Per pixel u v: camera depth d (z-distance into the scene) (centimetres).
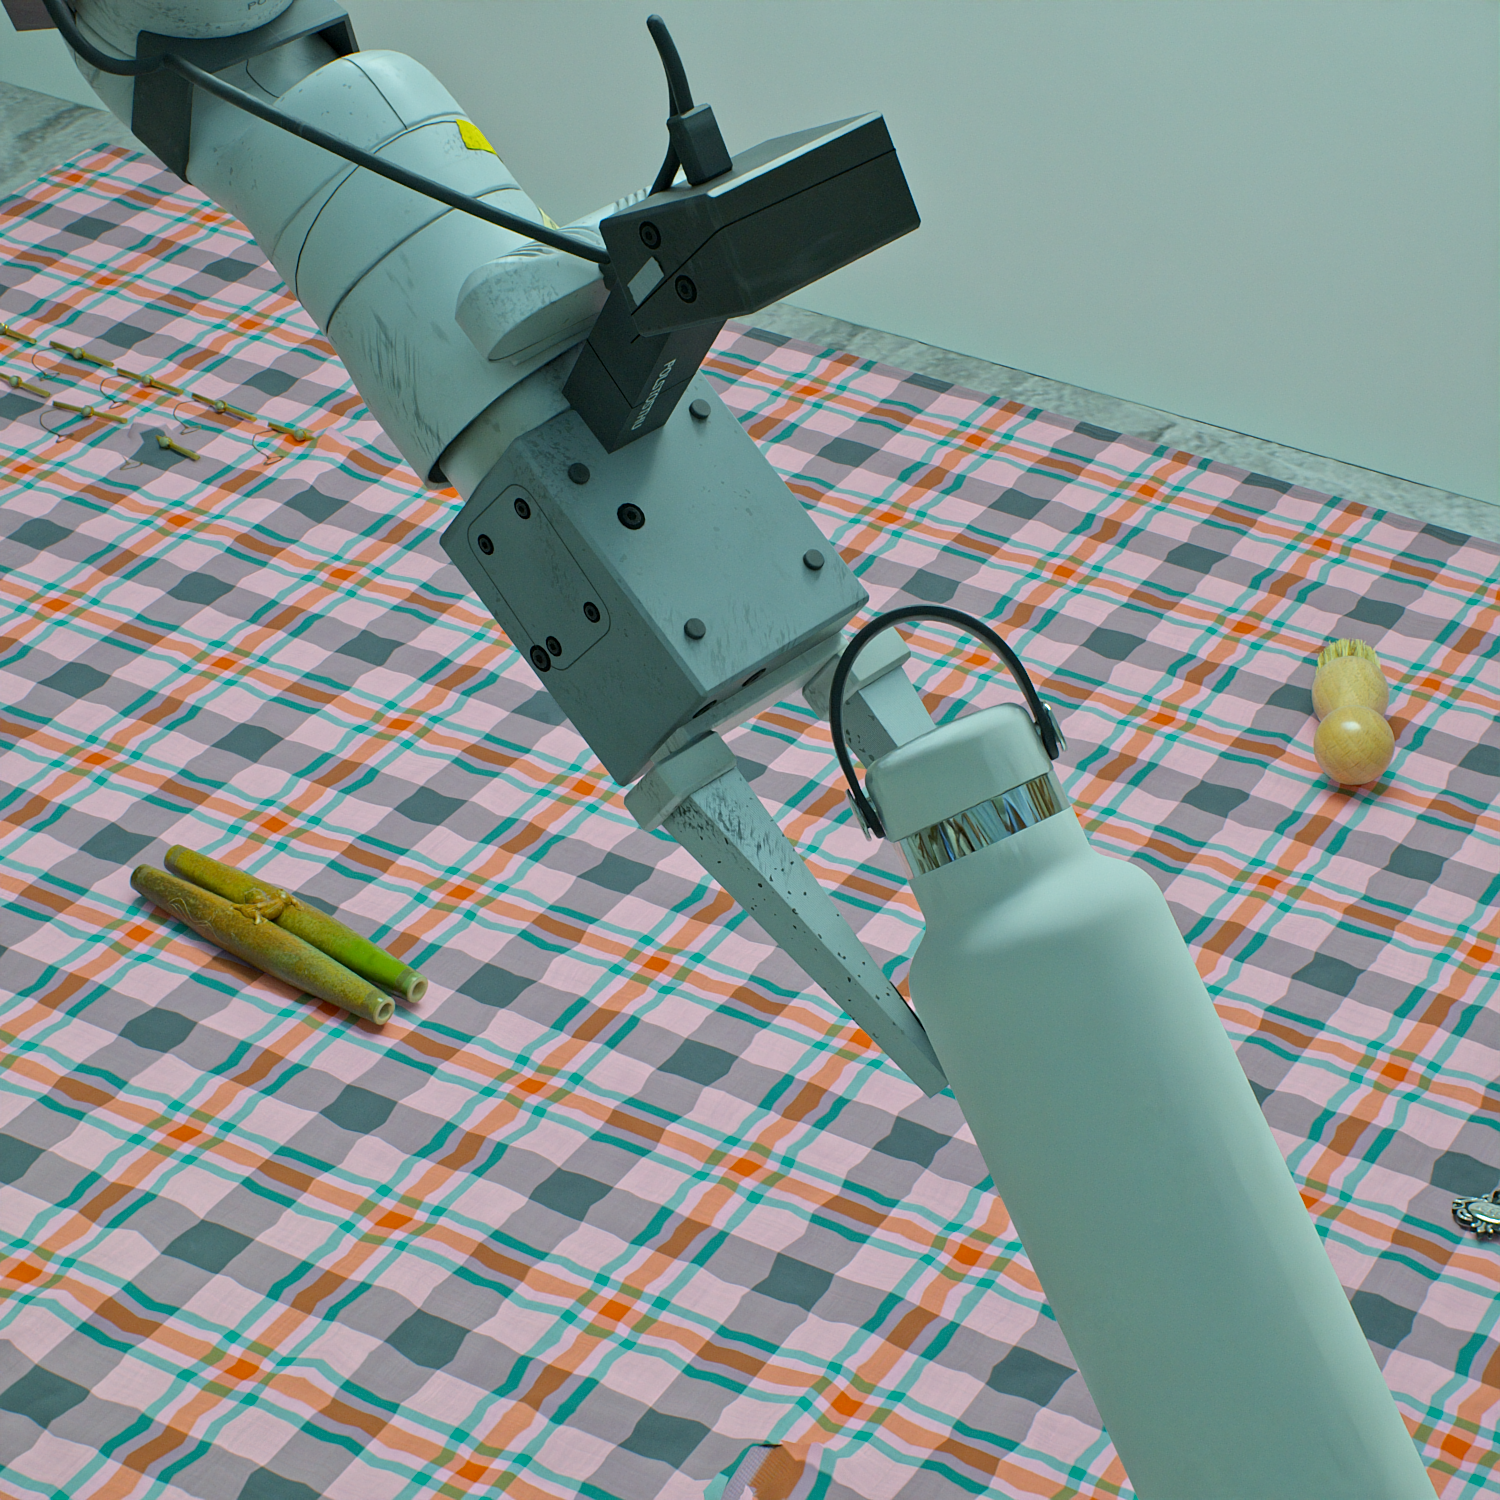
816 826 189.9
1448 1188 167.8
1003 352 232.2
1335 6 210.5
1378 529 217.1
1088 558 213.2
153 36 108.0
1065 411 228.0
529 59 239.8
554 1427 153.1
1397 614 209.2
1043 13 219.9
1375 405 221.0
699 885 185.2
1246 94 215.8
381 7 243.7
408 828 188.4
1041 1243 100.6
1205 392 226.3
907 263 232.7
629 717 105.2
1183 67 217.0
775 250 95.2
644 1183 166.1
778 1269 161.7
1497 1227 164.6
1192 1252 98.7
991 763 100.4
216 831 187.6
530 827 188.9
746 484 106.2
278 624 204.2
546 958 179.8
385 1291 159.1
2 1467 150.1
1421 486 221.7
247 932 177.3
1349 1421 99.2
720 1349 157.4
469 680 200.2
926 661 203.4
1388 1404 100.8
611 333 102.1
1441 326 216.4
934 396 228.9
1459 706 201.4
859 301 235.8
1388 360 219.2
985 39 222.6
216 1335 157.0
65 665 200.0
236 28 108.4
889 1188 166.4
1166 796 193.2
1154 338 226.3
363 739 195.1
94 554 209.7
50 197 247.8
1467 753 197.6
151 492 215.7
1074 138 222.7
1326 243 217.6
